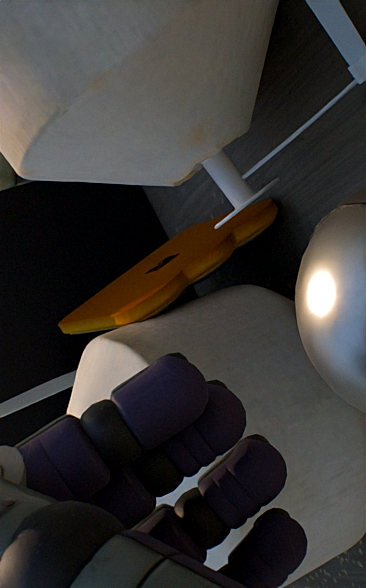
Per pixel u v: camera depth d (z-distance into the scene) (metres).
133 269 0.424
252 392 0.300
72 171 0.295
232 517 0.190
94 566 0.125
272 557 0.188
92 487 0.172
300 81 0.330
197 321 0.324
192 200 0.433
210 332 0.316
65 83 0.260
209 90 0.279
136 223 0.466
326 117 0.324
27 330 0.424
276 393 0.302
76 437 0.170
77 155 0.284
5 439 0.401
